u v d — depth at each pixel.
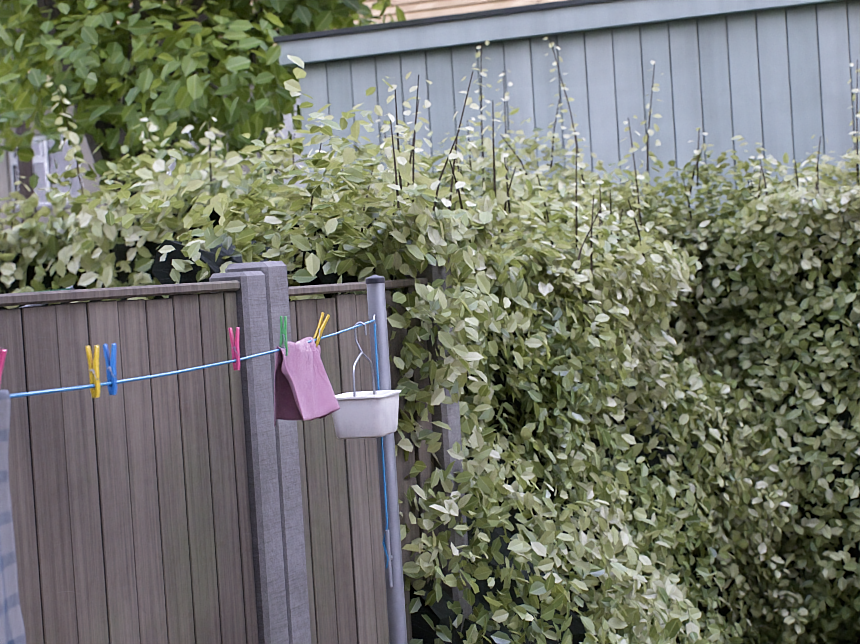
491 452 4.908
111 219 4.933
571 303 5.994
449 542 4.884
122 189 5.027
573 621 5.521
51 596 3.254
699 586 6.725
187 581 3.681
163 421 3.626
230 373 3.873
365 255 4.676
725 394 6.928
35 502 3.227
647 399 6.483
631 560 5.046
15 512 3.172
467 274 4.795
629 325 6.157
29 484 3.212
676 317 7.419
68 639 3.295
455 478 4.771
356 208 5.313
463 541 4.942
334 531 4.341
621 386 6.178
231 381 3.874
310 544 4.226
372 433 3.619
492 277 5.418
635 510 5.785
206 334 3.791
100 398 3.425
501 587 5.075
